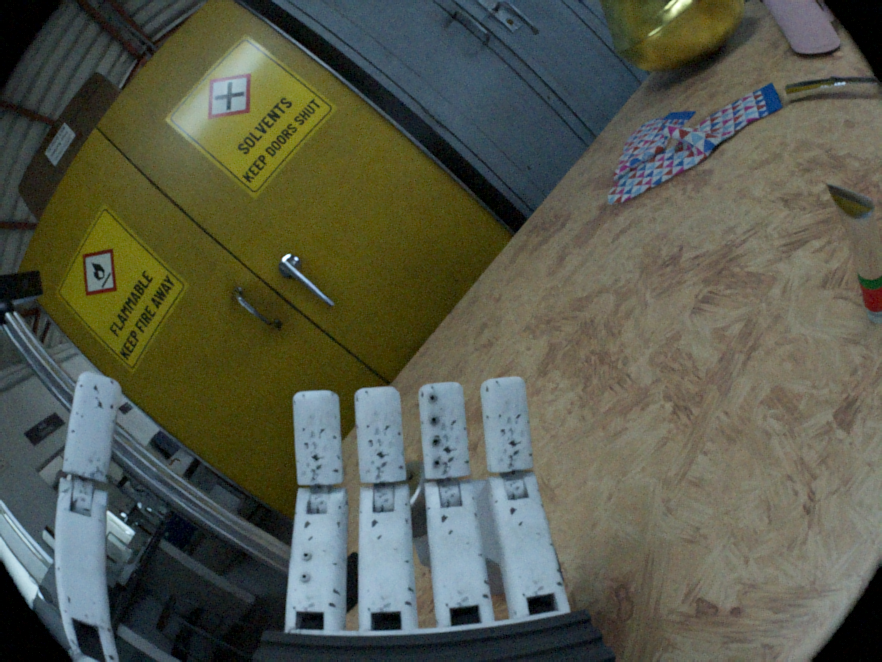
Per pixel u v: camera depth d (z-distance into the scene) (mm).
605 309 343
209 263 780
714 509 153
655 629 132
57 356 3183
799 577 94
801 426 138
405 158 834
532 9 825
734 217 268
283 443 875
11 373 2385
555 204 655
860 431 107
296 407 122
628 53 551
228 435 844
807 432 134
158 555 2156
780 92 292
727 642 100
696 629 117
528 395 351
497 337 487
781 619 87
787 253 202
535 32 788
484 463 332
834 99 207
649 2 443
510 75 845
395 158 830
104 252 716
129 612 1859
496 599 216
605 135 697
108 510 5121
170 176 729
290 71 747
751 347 192
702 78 490
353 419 901
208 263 780
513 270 602
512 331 465
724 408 185
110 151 680
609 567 177
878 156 144
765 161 267
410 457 449
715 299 239
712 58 506
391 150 825
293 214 804
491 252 907
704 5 392
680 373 228
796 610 84
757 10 459
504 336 473
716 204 297
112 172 691
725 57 464
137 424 3753
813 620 72
